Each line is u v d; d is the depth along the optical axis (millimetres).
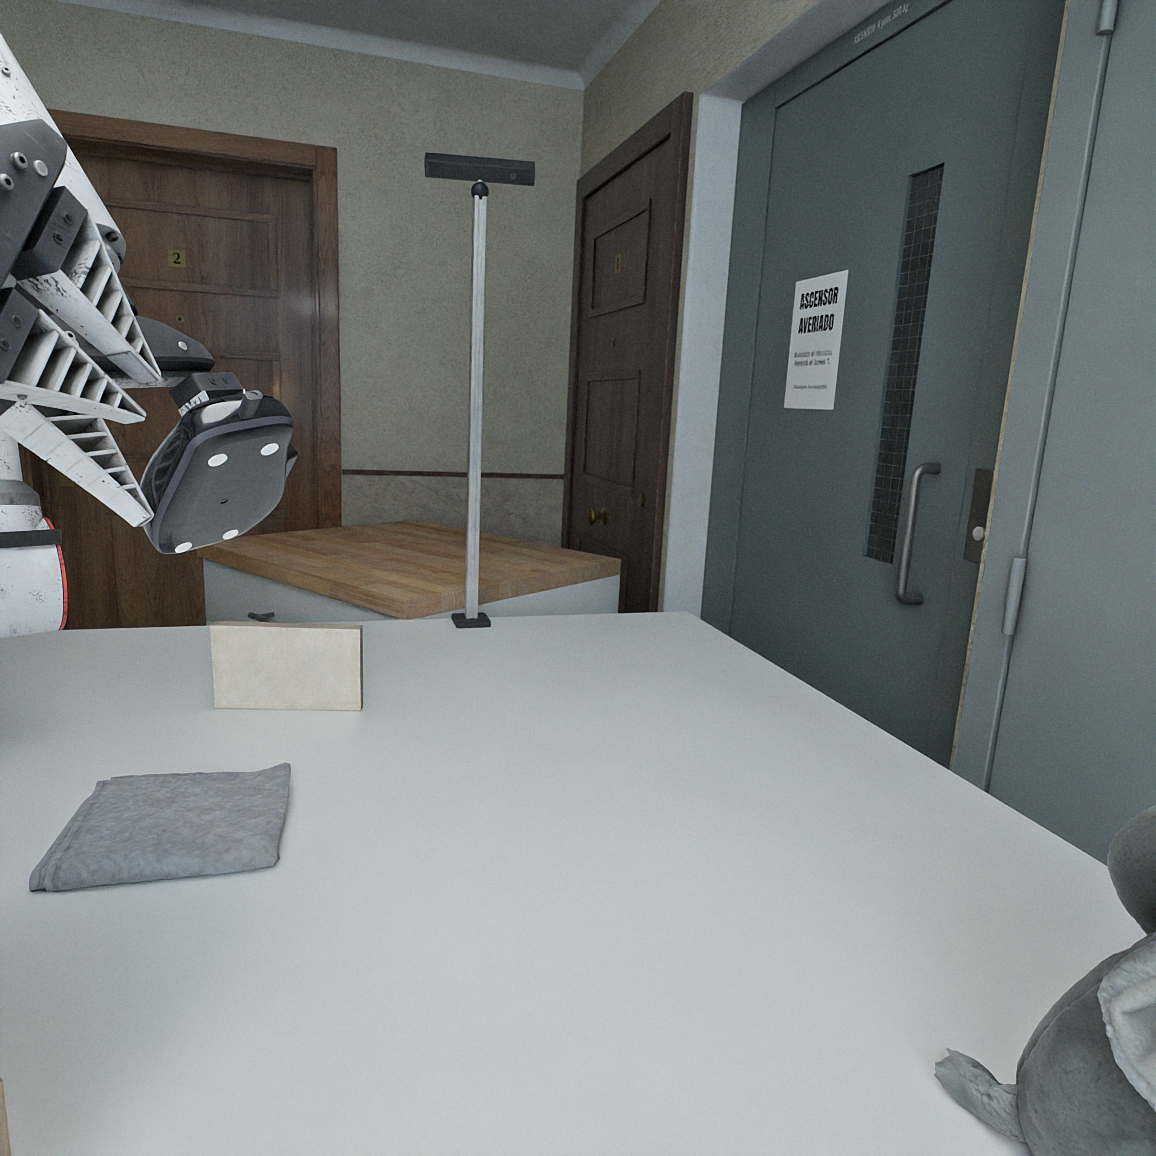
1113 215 1016
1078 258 1064
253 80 2794
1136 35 984
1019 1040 524
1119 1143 371
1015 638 1171
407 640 1316
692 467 2390
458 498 3304
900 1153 439
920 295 1578
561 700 1084
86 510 3048
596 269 2958
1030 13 1312
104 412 371
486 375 3236
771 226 2076
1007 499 1171
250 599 1827
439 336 3151
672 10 2324
